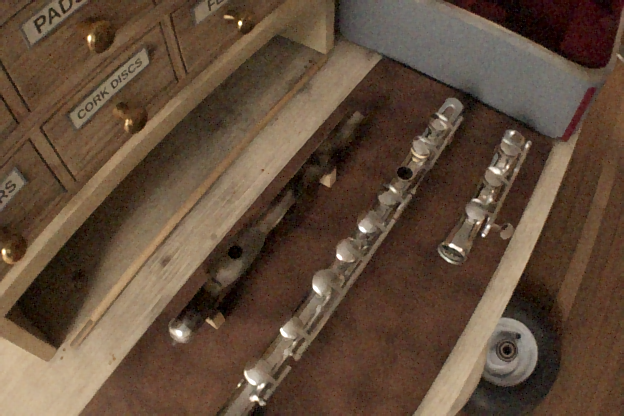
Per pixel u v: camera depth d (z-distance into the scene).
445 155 0.433
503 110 0.462
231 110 0.480
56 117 0.234
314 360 0.343
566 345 1.187
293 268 0.380
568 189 1.441
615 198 1.421
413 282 0.372
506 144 0.378
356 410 0.324
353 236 0.353
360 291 0.370
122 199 0.430
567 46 0.405
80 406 0.333
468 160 0.430
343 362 0.342
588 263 1.308
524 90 0.426
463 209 0.368
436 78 0.489
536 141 0.441
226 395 0.330
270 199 0.412
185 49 0.299
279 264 0.382
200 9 0.287
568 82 0.385
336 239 0.392
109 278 0.390
